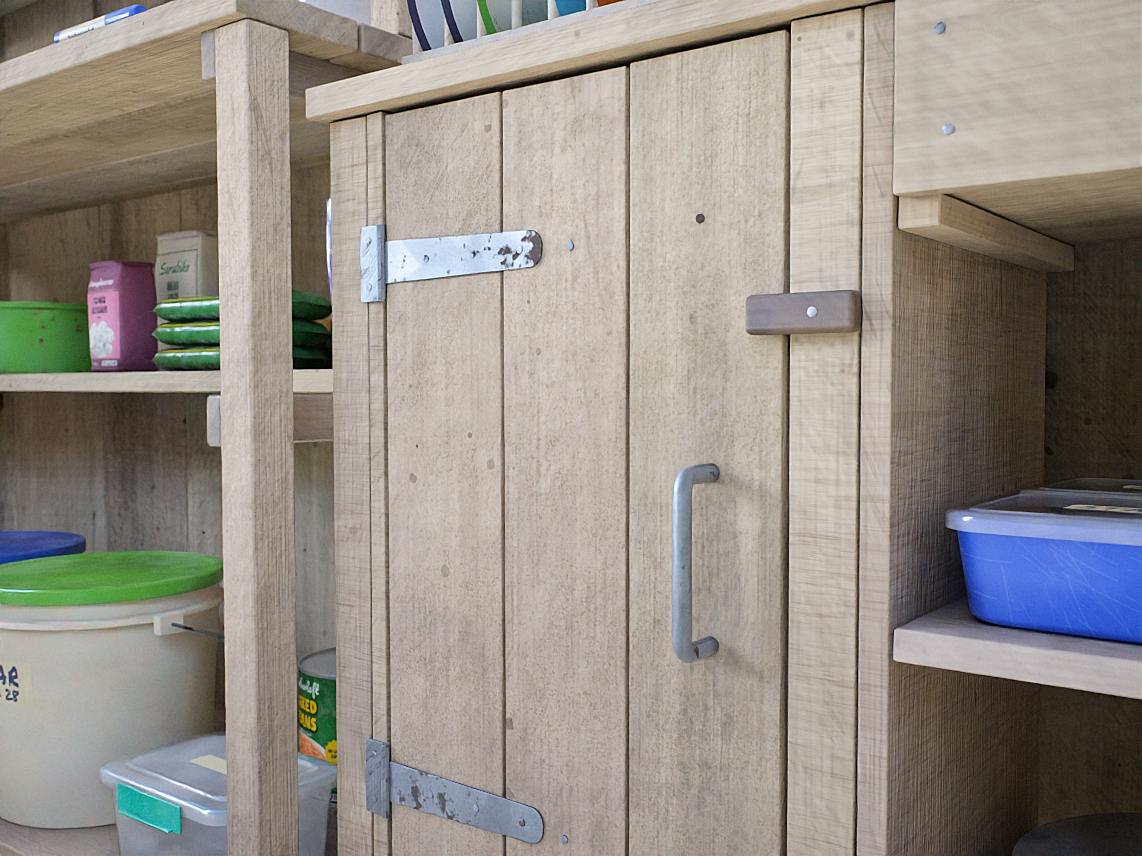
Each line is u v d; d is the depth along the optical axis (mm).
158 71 1086
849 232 668
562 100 795
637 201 759
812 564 690
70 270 1976
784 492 705
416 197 886
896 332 660
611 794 791
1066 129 577
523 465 829
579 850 810
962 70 608
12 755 1256
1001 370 831
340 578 959
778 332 682
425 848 907
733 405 720
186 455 1790
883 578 663
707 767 742
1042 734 1000
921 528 702
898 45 629
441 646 888
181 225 1773
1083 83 571
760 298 687
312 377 1226
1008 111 594
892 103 649
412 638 907
